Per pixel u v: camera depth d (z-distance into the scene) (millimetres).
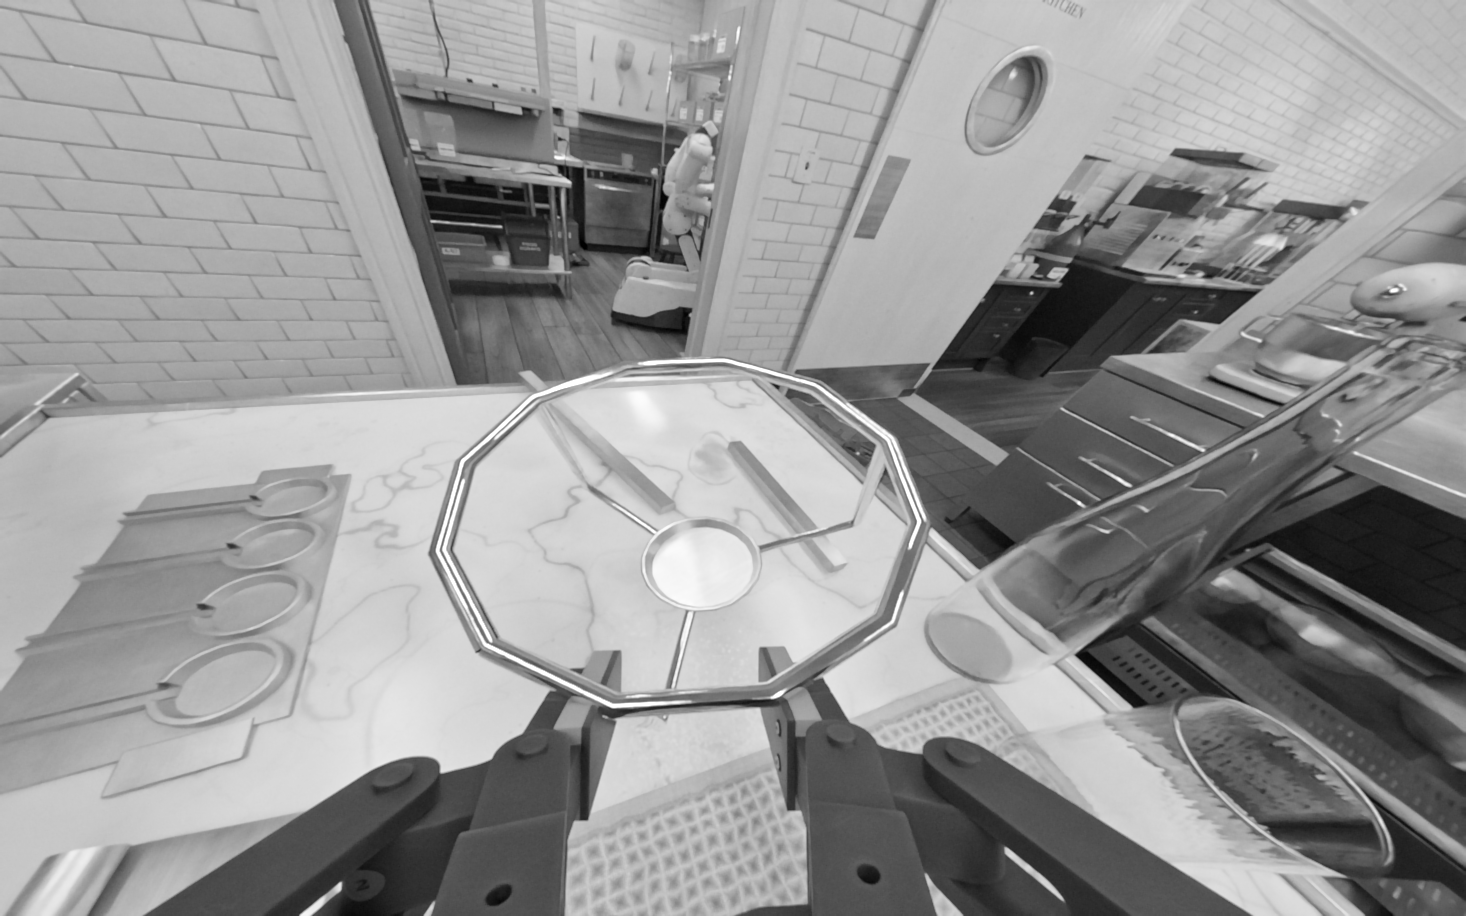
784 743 87
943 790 69
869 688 315
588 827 228
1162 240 2679
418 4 3134
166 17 811
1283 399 966
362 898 61
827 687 103
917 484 1887
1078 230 2675
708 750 268
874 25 1192
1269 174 3115
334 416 477
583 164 3905
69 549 312
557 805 63
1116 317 2966
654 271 2700
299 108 954
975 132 1532
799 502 474
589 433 489
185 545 324
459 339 1895
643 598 349
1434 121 3295
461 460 123
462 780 73
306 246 1143
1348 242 1143
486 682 281
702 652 319
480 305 2809
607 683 99
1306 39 2343
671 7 3584
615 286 3564
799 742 83
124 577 298
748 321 1841
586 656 304
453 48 3352
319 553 335
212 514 349
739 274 1629
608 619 329
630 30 3607
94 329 1127
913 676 328
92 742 227
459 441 474
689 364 146
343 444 443
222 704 248
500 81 3579
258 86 911
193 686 253
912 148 1419
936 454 2119
